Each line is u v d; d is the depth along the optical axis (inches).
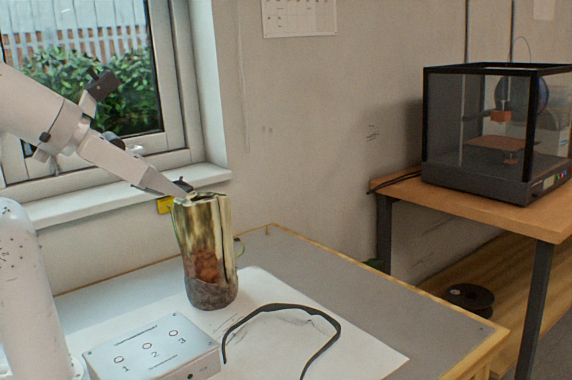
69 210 40.59
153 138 51.66
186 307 36.31
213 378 27.99
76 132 22.13
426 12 67.05
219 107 49.49
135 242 46.29
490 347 28.99
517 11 84.37
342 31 57.47
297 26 52.87
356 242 68.04
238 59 47.75
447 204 56.07
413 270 79.54
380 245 68.95
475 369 28.11
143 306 36.81
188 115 52.82
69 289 42.94
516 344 61.33
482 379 31.34
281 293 37.59
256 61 50.60
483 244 94.72
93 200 43.07
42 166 44.81
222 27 47.12
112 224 44.37
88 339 32.53
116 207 43.09
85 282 43.82
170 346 27.82
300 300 36.35
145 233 46.78
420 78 69.33
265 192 55.38
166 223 48.05
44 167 44.96
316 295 36.98
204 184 48.58
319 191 60.97
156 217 47.18
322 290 37.68
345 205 64.75
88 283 44.03
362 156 64.78
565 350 70.98
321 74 56.85
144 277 41.74
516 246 90.79
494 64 65.12
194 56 51.55
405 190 61.28
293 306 32.64
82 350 31.25
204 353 27.17
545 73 48.03
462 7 72.58
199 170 51.45
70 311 36.46
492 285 77.18
